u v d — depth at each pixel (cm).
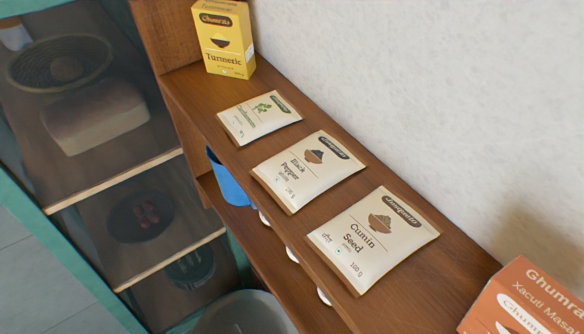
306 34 56.1
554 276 39.3
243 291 133.0
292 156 53.0
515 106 34.2
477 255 45.1
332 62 53.8
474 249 45.6
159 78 68.5
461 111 39.2
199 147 83.9
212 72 68.4
